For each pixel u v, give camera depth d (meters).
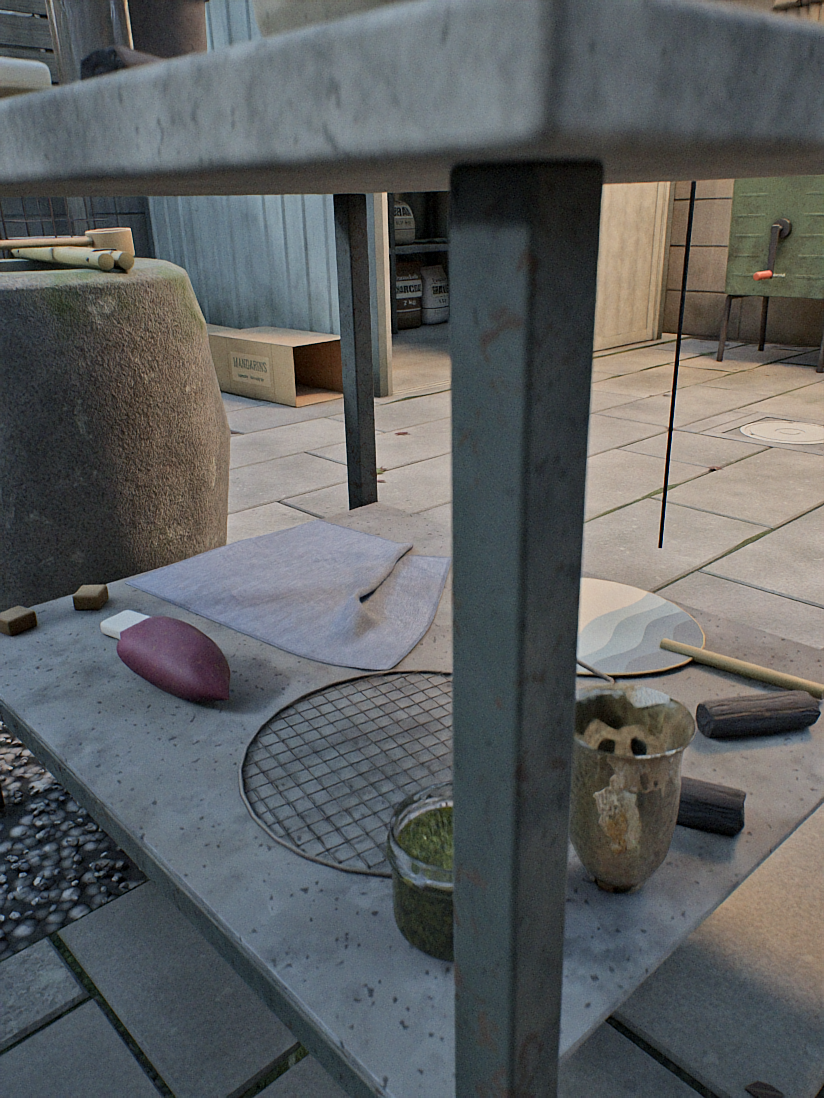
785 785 0.650
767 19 0.238
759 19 0.235
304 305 3.262
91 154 0.344
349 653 0.850
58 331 1.093
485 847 0.316
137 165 0.323
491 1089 0.355
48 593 1.189
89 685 0.808
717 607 1.467
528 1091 0.355
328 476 2.221
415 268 4.702
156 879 0.607
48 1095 0.693
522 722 0.287
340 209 1.136
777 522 1.836
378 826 0.616
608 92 0.201
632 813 0.508
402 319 4.685
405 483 2.153
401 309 4.661
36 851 0.957
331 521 1.208
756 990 0.766
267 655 0.853
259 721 0.744
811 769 0.667
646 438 2.513
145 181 0.371
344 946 0.519
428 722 0.731
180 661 0.757
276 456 2.406
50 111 0.360
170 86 0.293
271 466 2.316
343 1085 0.468
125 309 1.134
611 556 1.686
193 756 0.700
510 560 0.268
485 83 0.201
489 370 0.254
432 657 0.841
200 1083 0.698
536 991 0.339
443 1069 0.446
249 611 0.943
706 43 0.221
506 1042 0.339
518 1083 0.348
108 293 1.117
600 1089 0.686
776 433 2.508
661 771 0.501
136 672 0.793
